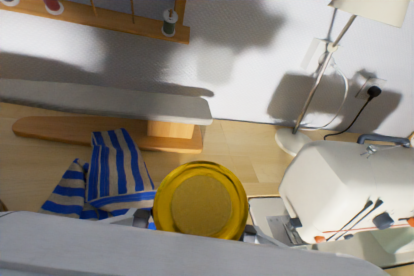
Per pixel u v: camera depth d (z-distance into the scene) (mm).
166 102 496
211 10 496
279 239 403
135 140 501
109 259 78
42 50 483
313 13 542
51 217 98
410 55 683
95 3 445
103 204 342
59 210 339
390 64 692
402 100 815
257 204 457
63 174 400
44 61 498
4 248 72
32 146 432
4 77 504
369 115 835
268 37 562
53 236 84
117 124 530
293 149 633
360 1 268
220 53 566
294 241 395
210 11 497
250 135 662
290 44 585
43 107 396
